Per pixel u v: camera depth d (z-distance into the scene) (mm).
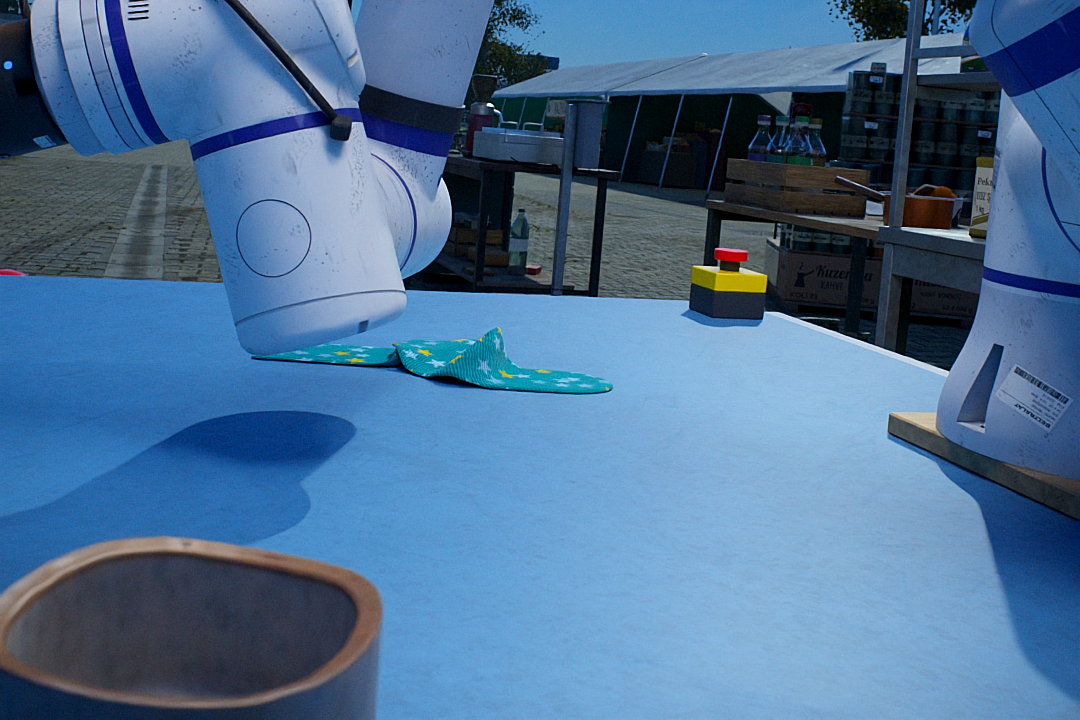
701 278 1395
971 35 615
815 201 2893
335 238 636
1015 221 763
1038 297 743
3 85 629
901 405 959
